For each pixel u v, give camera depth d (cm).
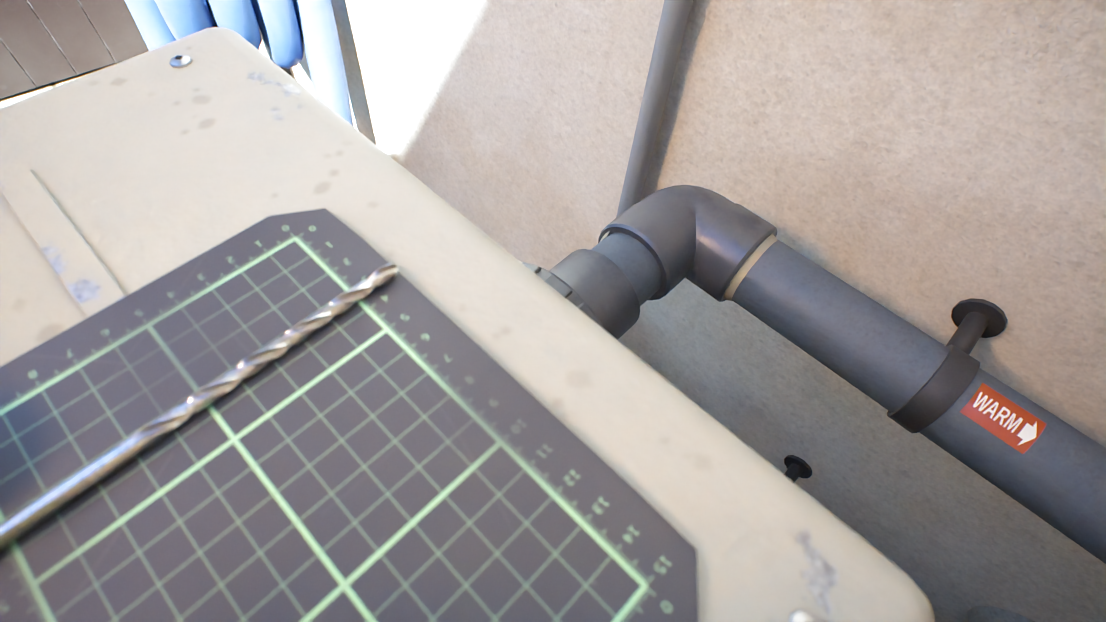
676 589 13.8
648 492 15.4
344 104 78.6
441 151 78.1
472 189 78.1
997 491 45.1
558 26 49.6
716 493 15.5
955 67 30.9
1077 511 29.9
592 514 14.8
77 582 13.4
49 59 153.1
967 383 32.0
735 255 37.0
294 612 13.3
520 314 18.5
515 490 15.0
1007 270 35.0
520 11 51.9
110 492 14.6
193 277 18.5
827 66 35.6
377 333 17.5
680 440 16.3
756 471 15.9
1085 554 42.7
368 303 18.1
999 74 29.7
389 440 15.7
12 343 17.2
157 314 17.6
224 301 18.0
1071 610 46.7
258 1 64.1
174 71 24.9
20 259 19.0
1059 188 30.7
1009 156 31.5
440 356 17.2
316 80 75.2
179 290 18.2
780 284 36.4
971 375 32.2
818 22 34.5
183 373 16.5
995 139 31.5
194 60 25.4
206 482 14.8
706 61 41.4
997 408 31.5
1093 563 42.6
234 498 14.6
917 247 38.2
